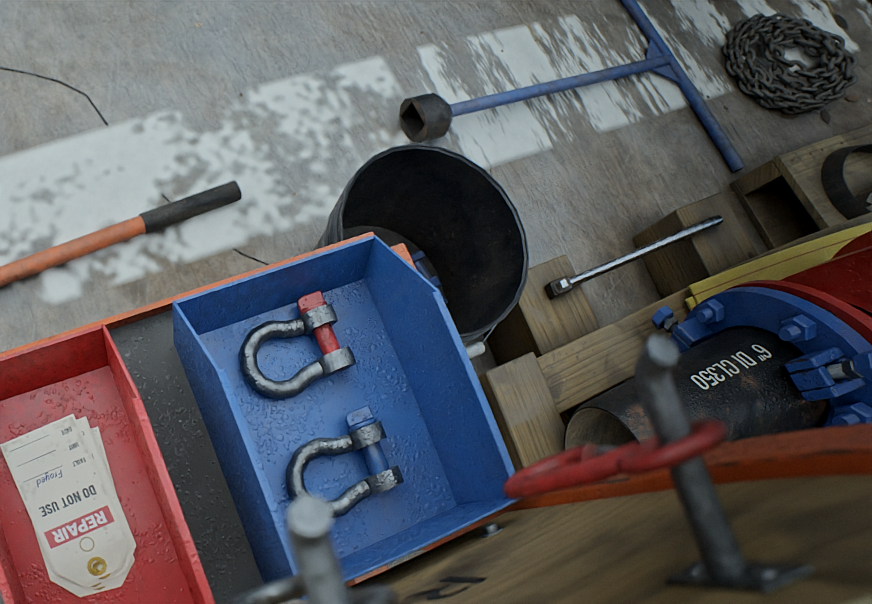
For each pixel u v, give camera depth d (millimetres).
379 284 669
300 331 664
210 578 624
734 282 986
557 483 298
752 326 824
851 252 864
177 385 674
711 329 890
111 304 1241
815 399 729
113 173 1310
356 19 1417
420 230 1225
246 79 1370
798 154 1198
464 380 568
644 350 244
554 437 912
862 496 254
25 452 648
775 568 216
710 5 1461
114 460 651
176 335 661
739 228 1134
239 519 639
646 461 239
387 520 632
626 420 765
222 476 650
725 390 758
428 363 620
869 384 708
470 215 1099
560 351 977
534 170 1319
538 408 925
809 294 770
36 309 1239
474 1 1442
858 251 817
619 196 1305
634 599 255
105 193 1299
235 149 1324
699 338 885
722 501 317
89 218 1285
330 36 1403
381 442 653
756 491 308
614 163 1327
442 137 1337
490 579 399
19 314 1237
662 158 1333
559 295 1079
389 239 1269
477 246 1112
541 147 1333
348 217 1224
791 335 745
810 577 207
